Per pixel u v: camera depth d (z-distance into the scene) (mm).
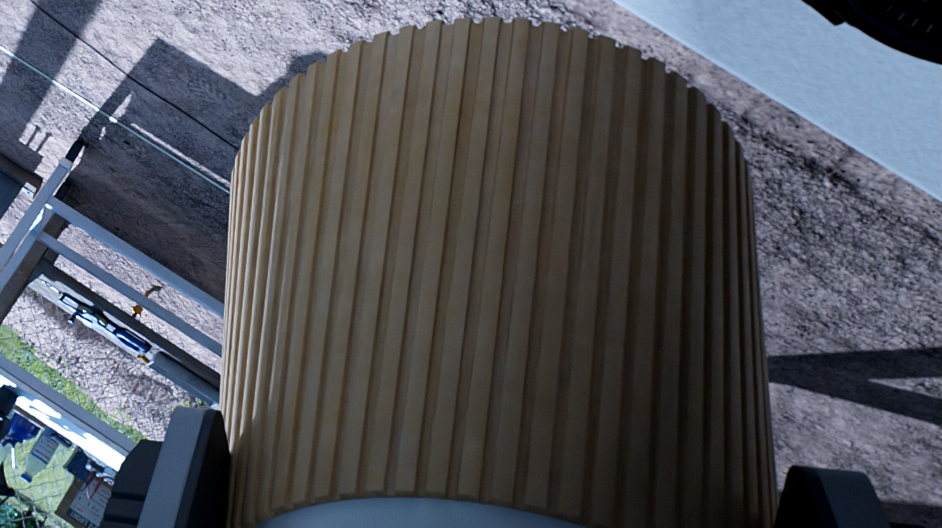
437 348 133
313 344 145
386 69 177
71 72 2267
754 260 161
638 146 156
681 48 1187
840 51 199
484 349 130
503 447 120
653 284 138
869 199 1219
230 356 172
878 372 1500
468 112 162
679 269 141
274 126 193
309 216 165
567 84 162
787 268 1417
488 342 131
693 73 1209
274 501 133
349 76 181
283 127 191
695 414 126
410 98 169
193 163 2308
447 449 122
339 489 126
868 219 1248
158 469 136
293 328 153
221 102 1973
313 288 154
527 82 164
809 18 196
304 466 132
